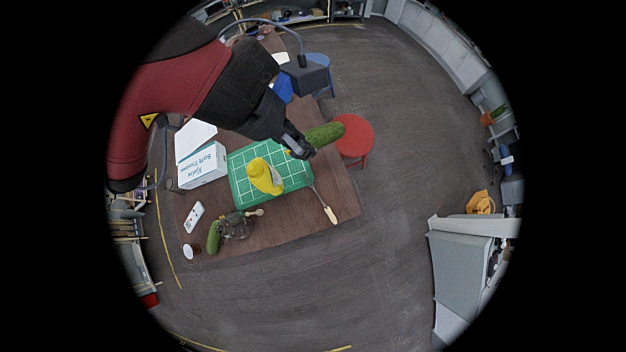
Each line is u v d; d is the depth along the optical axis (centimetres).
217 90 9.3
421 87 141.8
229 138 51.7
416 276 105.3
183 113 9.3
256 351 89.4
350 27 168.9
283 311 103.3
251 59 9.7
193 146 51.9
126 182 6.1
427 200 117.9
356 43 157.0
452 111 136.3
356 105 135.0
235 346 89.2
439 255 90.4
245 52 8.8
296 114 52.5
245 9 125.5
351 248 113.4
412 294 101.6
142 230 113.9
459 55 100.1
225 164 48.2
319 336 96.6
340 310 102.8
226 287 107.1
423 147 126.9
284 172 48.5
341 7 154.9
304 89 15.9
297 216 46.4
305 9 140.7
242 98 11.7
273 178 37.2
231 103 11.2
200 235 45.5
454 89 145.4
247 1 89.6
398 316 97.2
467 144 127.6
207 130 52.8
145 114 5.6
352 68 145.2
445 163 123.7
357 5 154.3
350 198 47.1
